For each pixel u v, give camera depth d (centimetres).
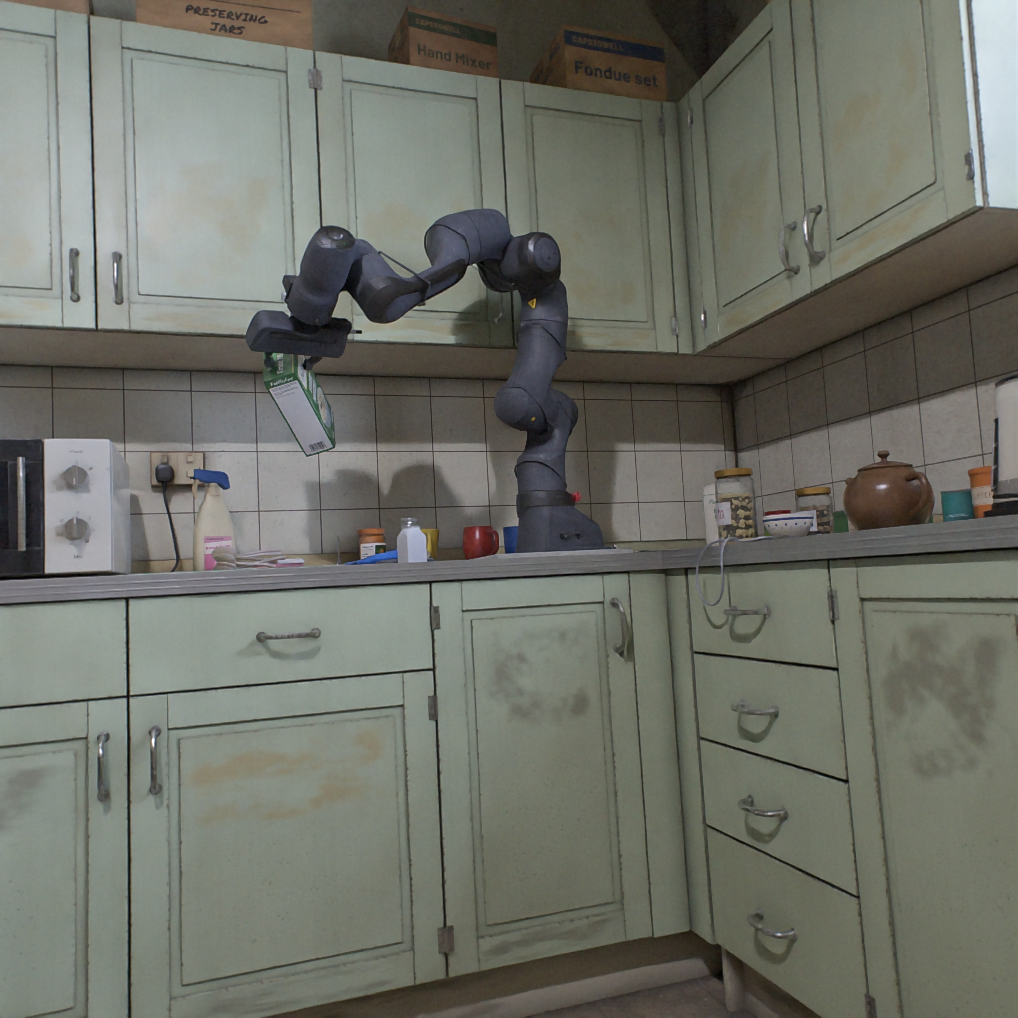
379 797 159.5
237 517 213.2
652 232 222.2
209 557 195.1
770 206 191.5
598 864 171.8
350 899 156.2
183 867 148.1
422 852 160.9
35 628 144.3
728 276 207.5
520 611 172.1
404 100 204.2
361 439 224.9
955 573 110.9
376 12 238.4
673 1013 168.0
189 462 207.8
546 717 171.3
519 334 194.4
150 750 144.5
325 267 157.2
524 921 166.4
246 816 152.0
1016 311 169.5
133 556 204.9
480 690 167.5
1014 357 170.1
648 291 220.8
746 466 256.2
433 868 161.2
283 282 169.4
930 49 149.3
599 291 215.9
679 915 176.1
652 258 221.4
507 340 206.5
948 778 113.2
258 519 214.7
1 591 142.5
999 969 106.9
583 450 244.9
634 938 172.5
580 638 175.2
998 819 106.2
